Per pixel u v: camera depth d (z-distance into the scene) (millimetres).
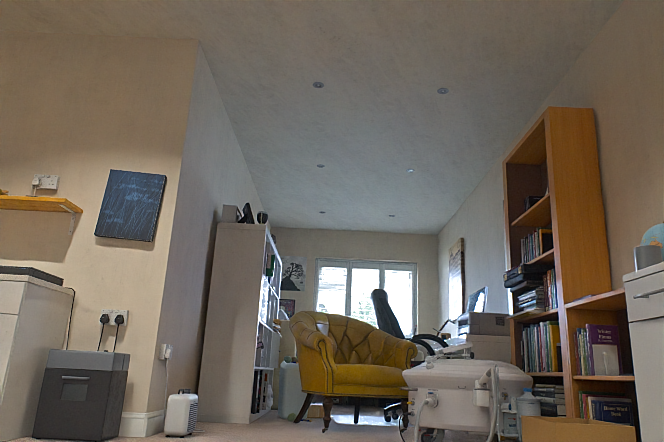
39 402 2542
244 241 4091
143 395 2839
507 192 3884
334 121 4507
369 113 4339
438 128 4536
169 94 3361
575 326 2779
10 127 3289
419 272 7705
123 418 2790
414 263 7829
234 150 4866
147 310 2969
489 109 4176
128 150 3249
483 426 2708
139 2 3151
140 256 3058
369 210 6877
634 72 2793
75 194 3164
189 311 3583
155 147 3255
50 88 3369
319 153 5178
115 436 2671
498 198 5019
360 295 7678
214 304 3950
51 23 3391
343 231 7877
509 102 4057
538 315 3233
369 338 4215
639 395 1881
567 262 2913
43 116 3312
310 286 7637
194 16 3251
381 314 4630
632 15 2840
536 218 3613
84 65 3418
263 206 6940
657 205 2537
